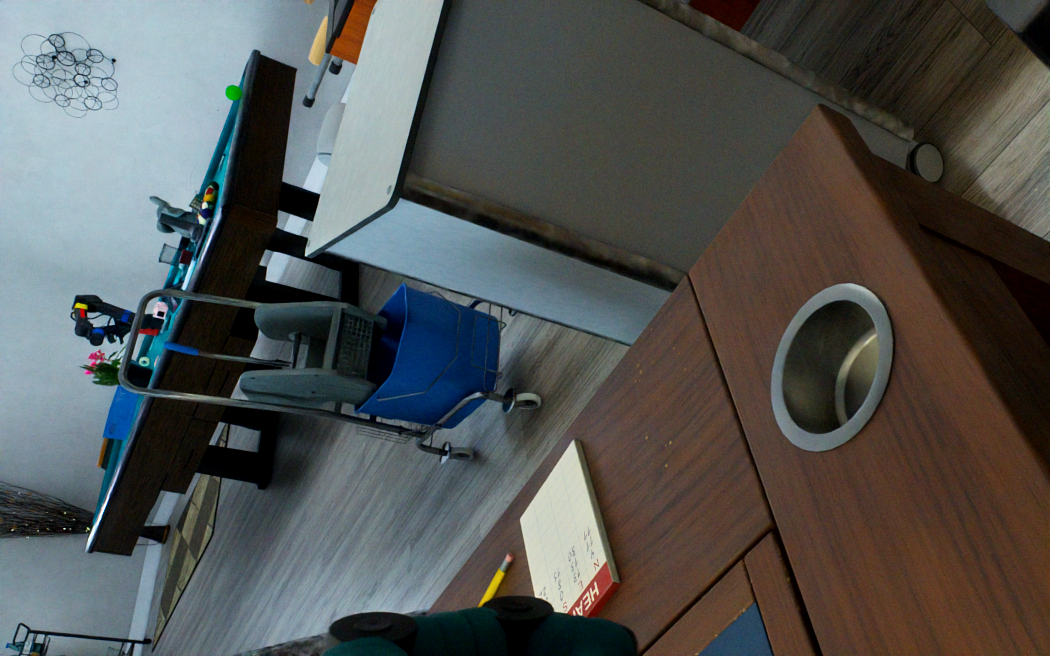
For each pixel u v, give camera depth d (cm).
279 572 469.9
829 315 58.2
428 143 112.3
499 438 286.3
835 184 59.5
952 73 164.5
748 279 64.7
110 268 682.7
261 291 457.9
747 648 54.7
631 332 163.0
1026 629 40.4
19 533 807.7
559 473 78.7
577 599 70.8
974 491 44.5
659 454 68.1
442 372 261.1
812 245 59.8
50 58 574.0
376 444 391.0
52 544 816.0
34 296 686.2
